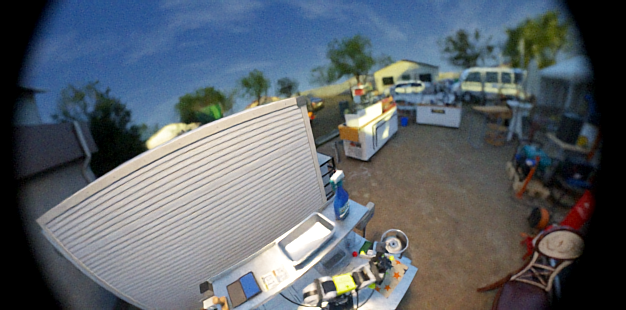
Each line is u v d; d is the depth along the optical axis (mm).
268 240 1006
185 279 574
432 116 3812
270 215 985
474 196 1244
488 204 1001
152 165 482
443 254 887
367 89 6691
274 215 1009
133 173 411
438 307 478
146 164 457
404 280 458
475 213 1038
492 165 1463
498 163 1403
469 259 666
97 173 1412
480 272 488
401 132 4115
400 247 836
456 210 1249
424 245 1097
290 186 1058
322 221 637
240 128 771
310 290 362
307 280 618
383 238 985
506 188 957
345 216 657
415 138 3494
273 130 903
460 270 639
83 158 748
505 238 533
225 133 720
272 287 384
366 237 1507
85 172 722
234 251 828
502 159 1405
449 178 1794
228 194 775
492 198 1021
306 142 1084
